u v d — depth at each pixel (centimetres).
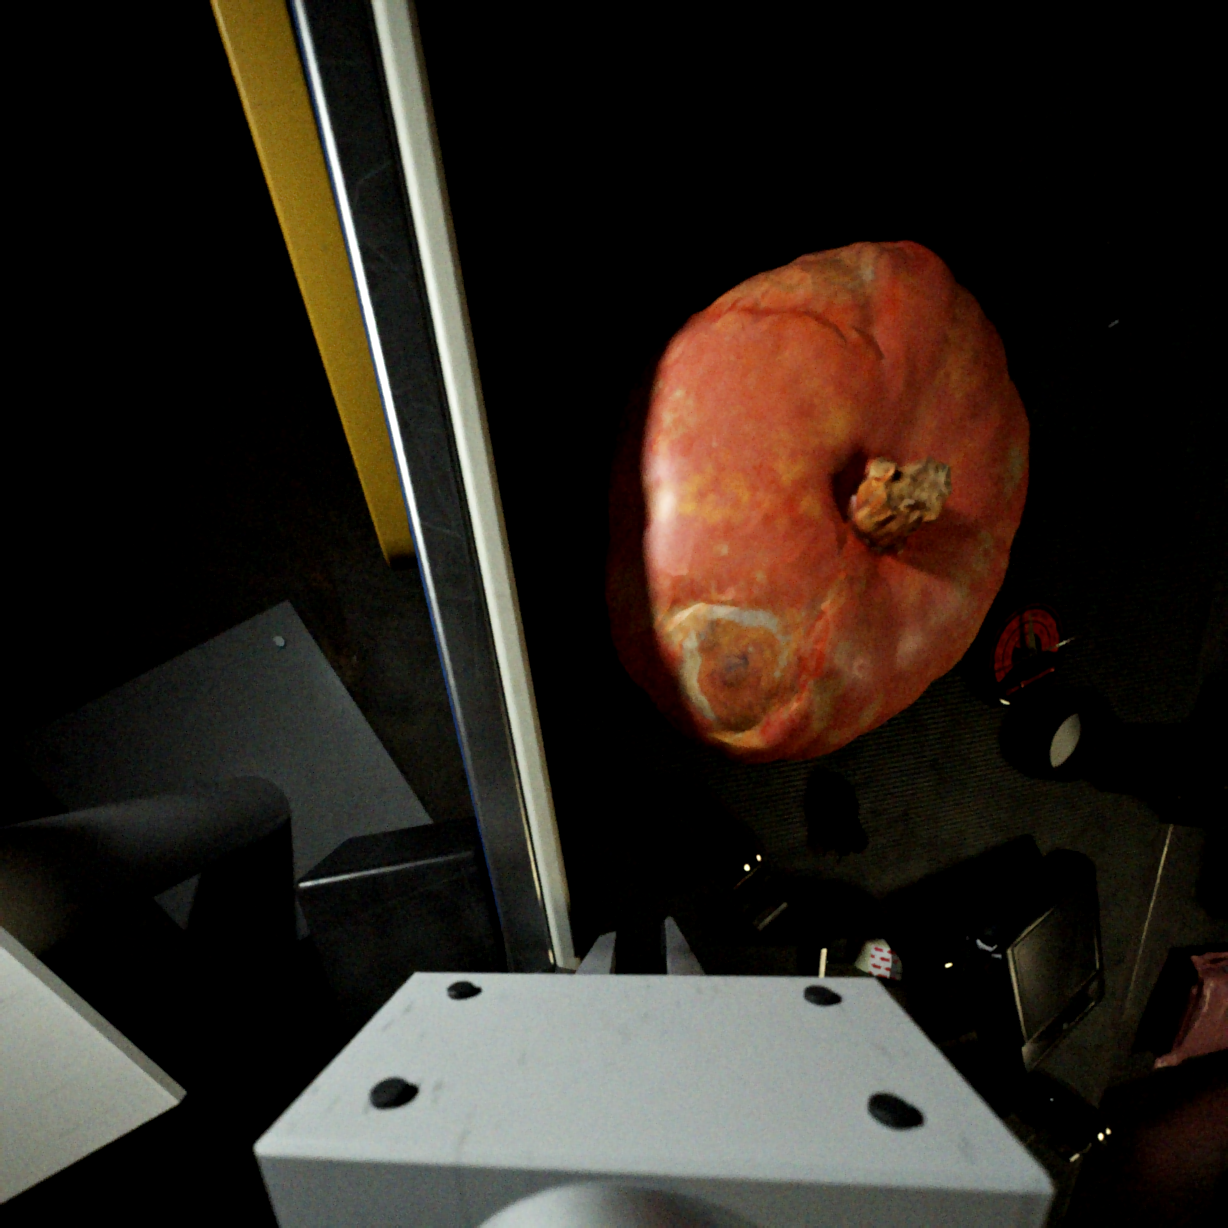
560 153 20.2
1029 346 26.4
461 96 19.1
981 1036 38.3
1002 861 36.6
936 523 18.2
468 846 29.4
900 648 20.0
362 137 12.5
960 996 37.5
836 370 15.8
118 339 73.3
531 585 24.6
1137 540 31.2
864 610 18.5
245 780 87.0
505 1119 7.7
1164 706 35.6
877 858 34.1
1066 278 25.8
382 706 95.2
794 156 21.8
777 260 22.8
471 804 104.2
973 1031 41.5
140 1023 102.7
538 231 20.7
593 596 25.3
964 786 33.9
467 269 20.6
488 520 15.3
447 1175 7.2
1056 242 25.2
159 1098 29.8
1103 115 24.0
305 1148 7.4
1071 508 29.6
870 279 16.1
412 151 12.6
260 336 76.4
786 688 19.6
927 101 22.3
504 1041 9.6
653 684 21.3
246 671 87.8
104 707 84.9
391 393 14.1
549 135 20.0
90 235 69.7
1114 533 30.7
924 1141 7.0
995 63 22.1
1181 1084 79.5
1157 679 34.8
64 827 48.1
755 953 34.2
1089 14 22.7
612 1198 6.6
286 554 85.1
